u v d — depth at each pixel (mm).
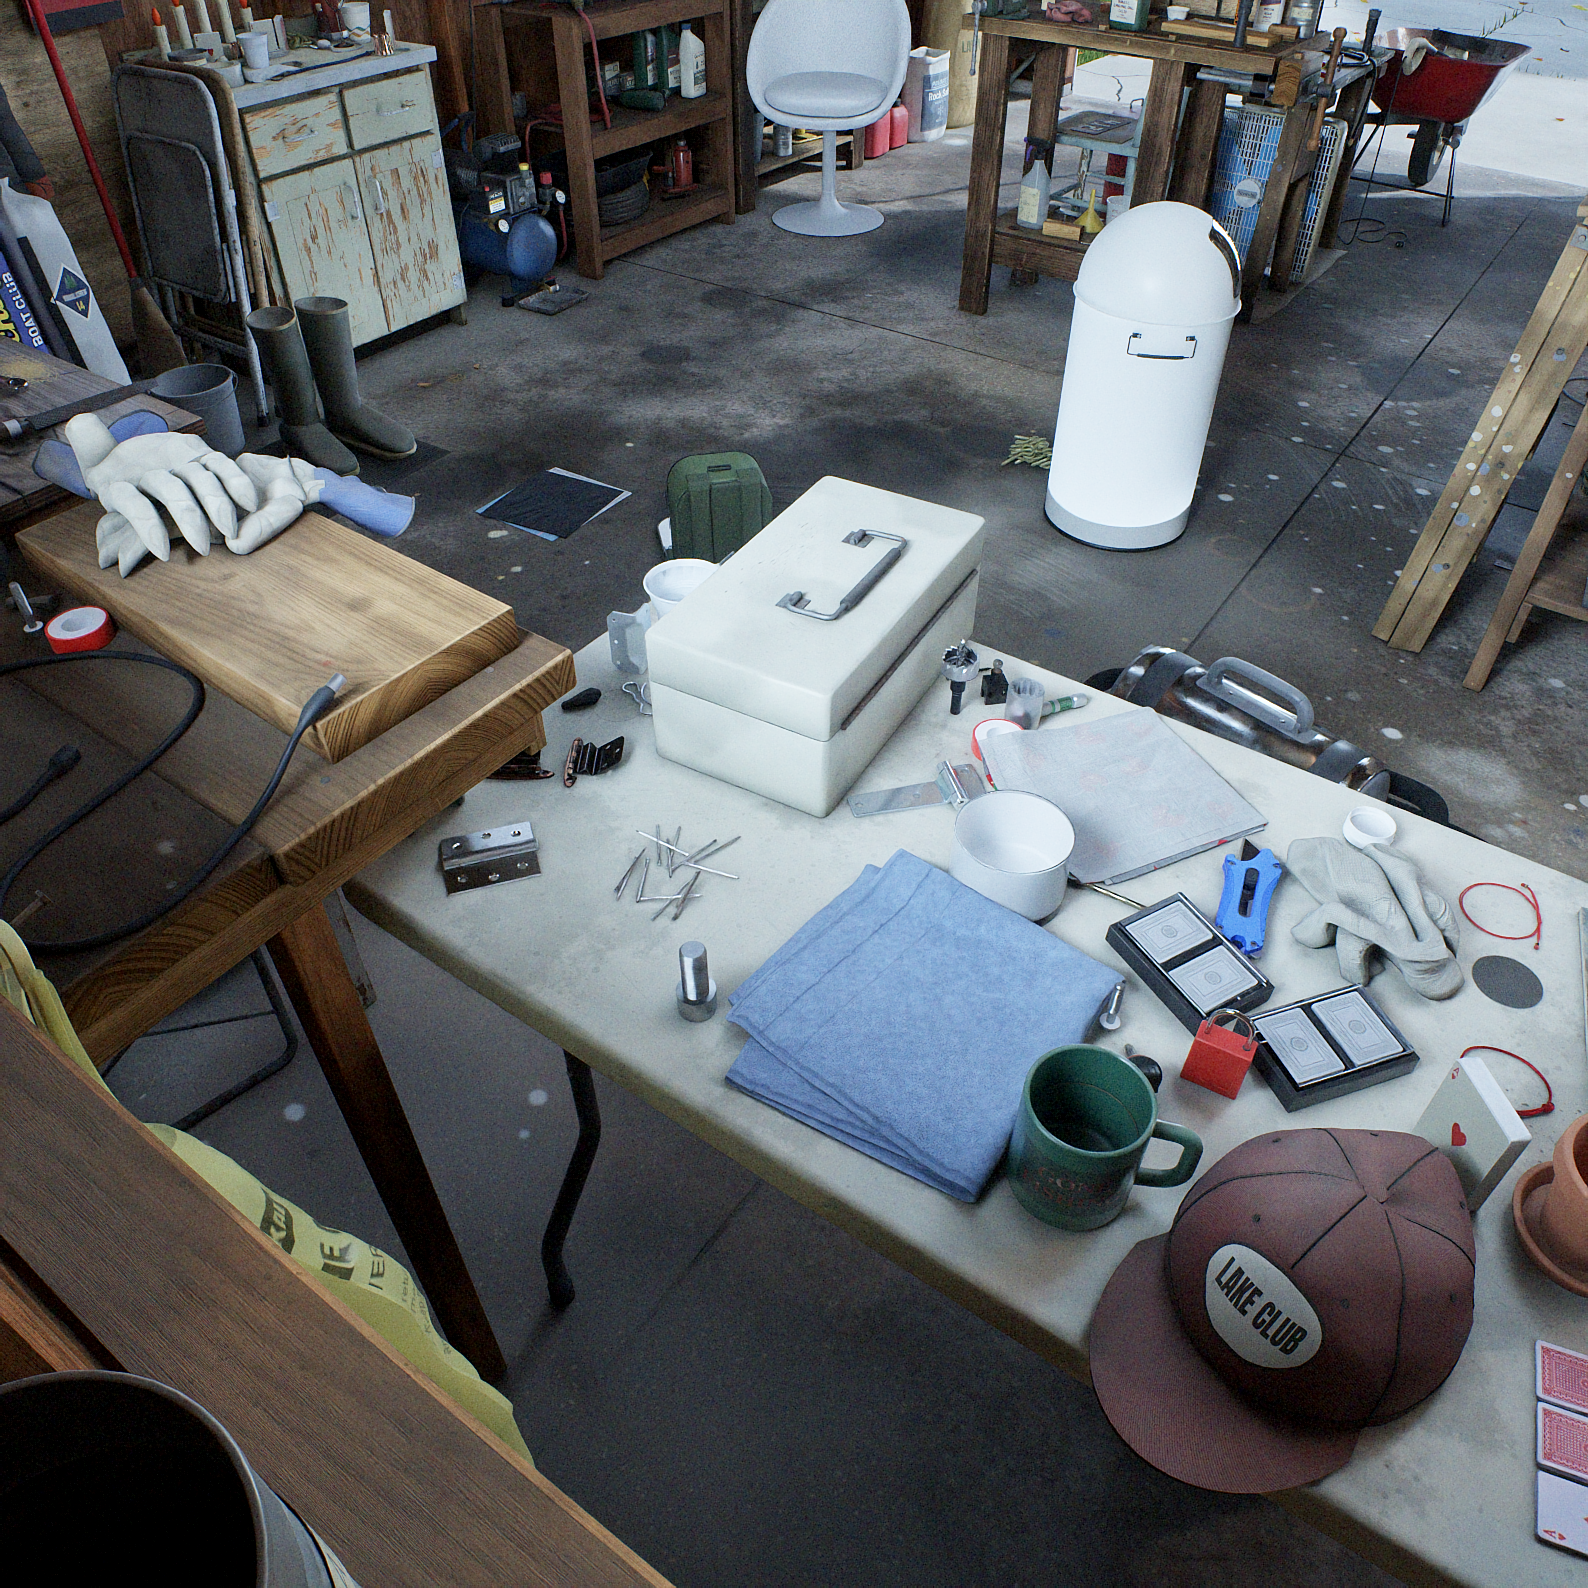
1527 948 947
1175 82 3160
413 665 888
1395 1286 647
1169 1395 677
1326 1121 831
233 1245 320
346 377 3041
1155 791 1076
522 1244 1540
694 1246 1541
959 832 983
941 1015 881
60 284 2836
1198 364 2514
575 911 975
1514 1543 631
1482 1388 694
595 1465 1342
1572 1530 631
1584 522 2459
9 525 1092
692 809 1064
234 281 3129
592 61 4420
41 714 906
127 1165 338
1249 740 1915
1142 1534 1289
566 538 2838
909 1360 1433
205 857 794
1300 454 3183
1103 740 1130
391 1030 1789
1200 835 1035
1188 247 2387
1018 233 3714
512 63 4138
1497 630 2320
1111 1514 1305
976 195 3665
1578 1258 733
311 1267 548
